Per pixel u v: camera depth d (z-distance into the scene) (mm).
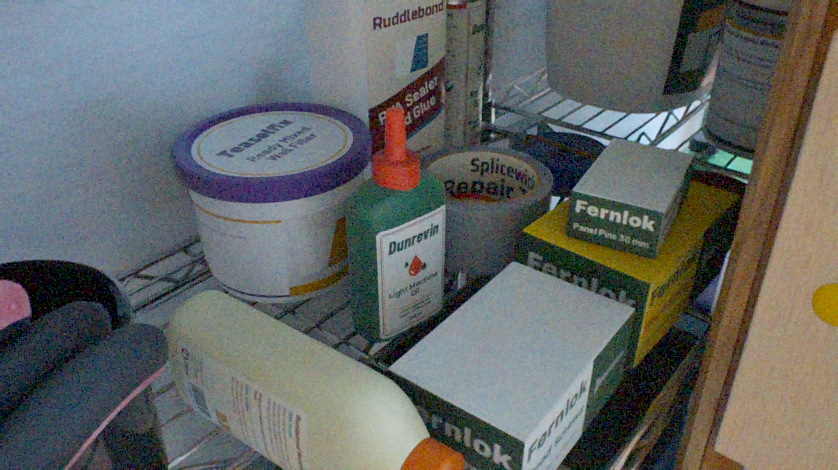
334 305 768
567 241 397
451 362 325
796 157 300
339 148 430
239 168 408
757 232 327
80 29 459
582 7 677
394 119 358
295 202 401
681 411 535
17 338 202
